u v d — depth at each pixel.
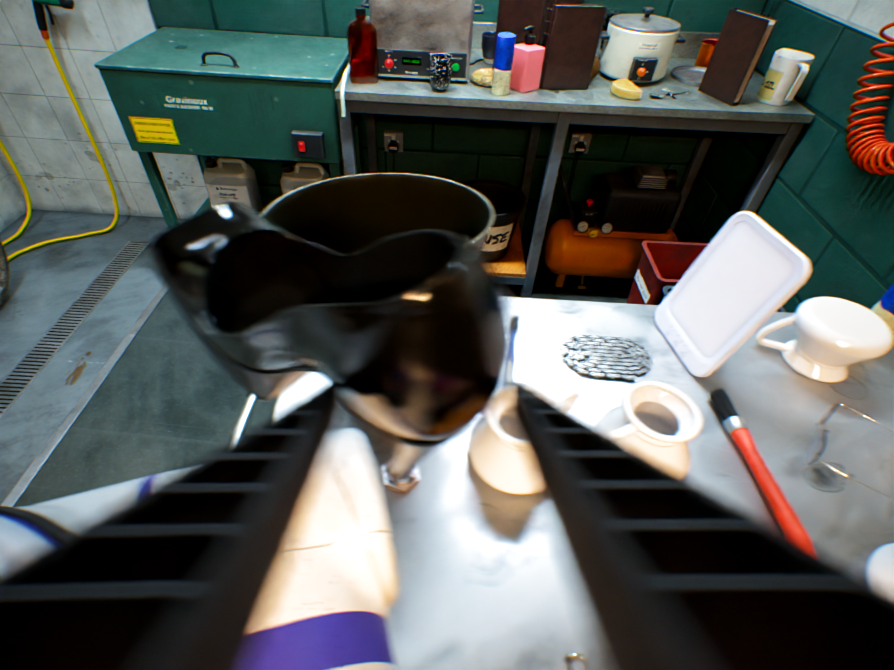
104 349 1.953
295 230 0.617
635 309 0.922
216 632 0.070
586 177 2.402
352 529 0.314
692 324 0.816
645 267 1.910
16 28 2.070
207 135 1.787
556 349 0.838
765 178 1.763
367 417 0.184
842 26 1.521
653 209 1.992
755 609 0.071
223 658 0.073
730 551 0.085
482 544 0.593
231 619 0.076
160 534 0.082
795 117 1.598
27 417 1.712
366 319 0.132
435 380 0.135
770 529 0.084
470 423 0.157
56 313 2.091
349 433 0.368
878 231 1.346
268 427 0.130
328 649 0.268
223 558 0.075
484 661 0.508
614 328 0.882
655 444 0.618
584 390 0.774
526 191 2.398
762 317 0.703
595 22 1.555
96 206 2.633
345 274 0.263
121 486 0.335
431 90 1.639
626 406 0.628
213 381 1.857
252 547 0.084
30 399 1.767
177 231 0.265
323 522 0.312
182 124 1.765
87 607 0.068
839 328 0.753
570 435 0.126
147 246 2.463
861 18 1.452
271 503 0.095
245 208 0.286
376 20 1.573
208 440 1.672
